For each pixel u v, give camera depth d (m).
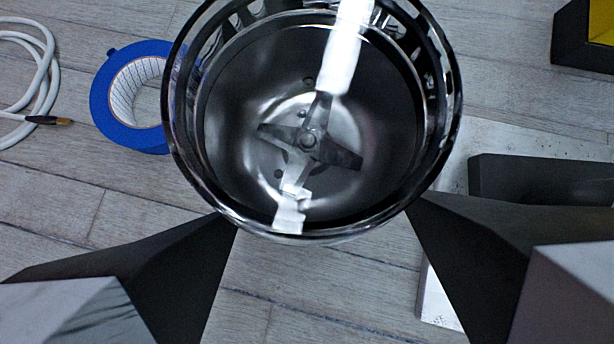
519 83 0.234
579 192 0.151
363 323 0.199
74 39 0.259
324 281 0.206
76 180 0.230
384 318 0.199
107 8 0.265
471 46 0.243
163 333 0.052
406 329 0.197
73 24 0.263
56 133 0.240
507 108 0.230
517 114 0.228
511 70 0.237
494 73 0.237
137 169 0.230
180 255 0.060
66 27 0.262
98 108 0.213
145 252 0.054
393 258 0.208
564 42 0.226
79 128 0.240
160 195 0.225
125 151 0.234
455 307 0.058
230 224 0.092
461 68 0.239
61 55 0.256
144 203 0.224
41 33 0.262
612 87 0.230
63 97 0.247
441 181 0.208
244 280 0.208
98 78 0.218
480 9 0.250
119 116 0.214
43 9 0.268
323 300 0.203
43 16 0.266
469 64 0.239
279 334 0.200
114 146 0.235
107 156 0.233
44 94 0.243
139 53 0.222
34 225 0.223
